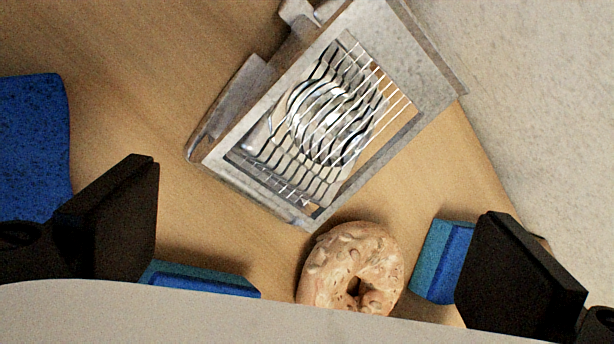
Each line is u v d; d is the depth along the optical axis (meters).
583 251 0.443
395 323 0.059
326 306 0.280
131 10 0.211
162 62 0.224
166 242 0.242
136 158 0.111
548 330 0.088
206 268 0.259
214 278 0.243
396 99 0.320
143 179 0.105
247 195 0.246
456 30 0.319
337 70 0.237
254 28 0.248
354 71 0.243
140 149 0.225
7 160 0.172
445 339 0.057
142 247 0.113
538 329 0.090
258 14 0.248
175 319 0.051
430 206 0.364
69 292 0.053
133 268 0.108
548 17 0.262
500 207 0.423
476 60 0.330
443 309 0.401
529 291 0.094
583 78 0.280
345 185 0.257
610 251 0.412
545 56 0.286
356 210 0.318
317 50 0.204
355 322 0.057
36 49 0.193
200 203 0.249
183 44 0.228
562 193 0.390
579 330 0.080
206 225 0.254
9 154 0.172
